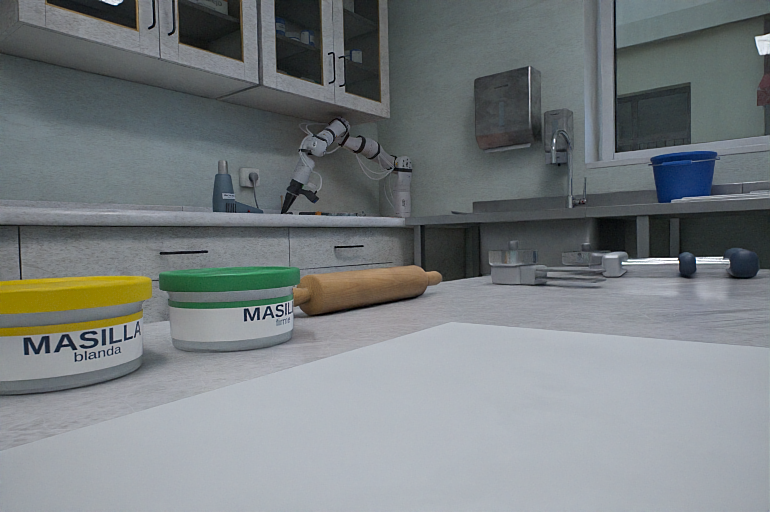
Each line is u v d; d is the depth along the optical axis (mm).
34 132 1743
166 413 149
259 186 2452
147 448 124
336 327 340
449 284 638
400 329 327
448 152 2818
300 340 298
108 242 1360
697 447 117
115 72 1876
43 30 1499
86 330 209
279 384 177
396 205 2795
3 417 174
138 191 2011
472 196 2737
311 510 93
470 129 2730
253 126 2426
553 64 2447
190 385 208
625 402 150
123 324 223
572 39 2389
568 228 1917
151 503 97
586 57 2385
